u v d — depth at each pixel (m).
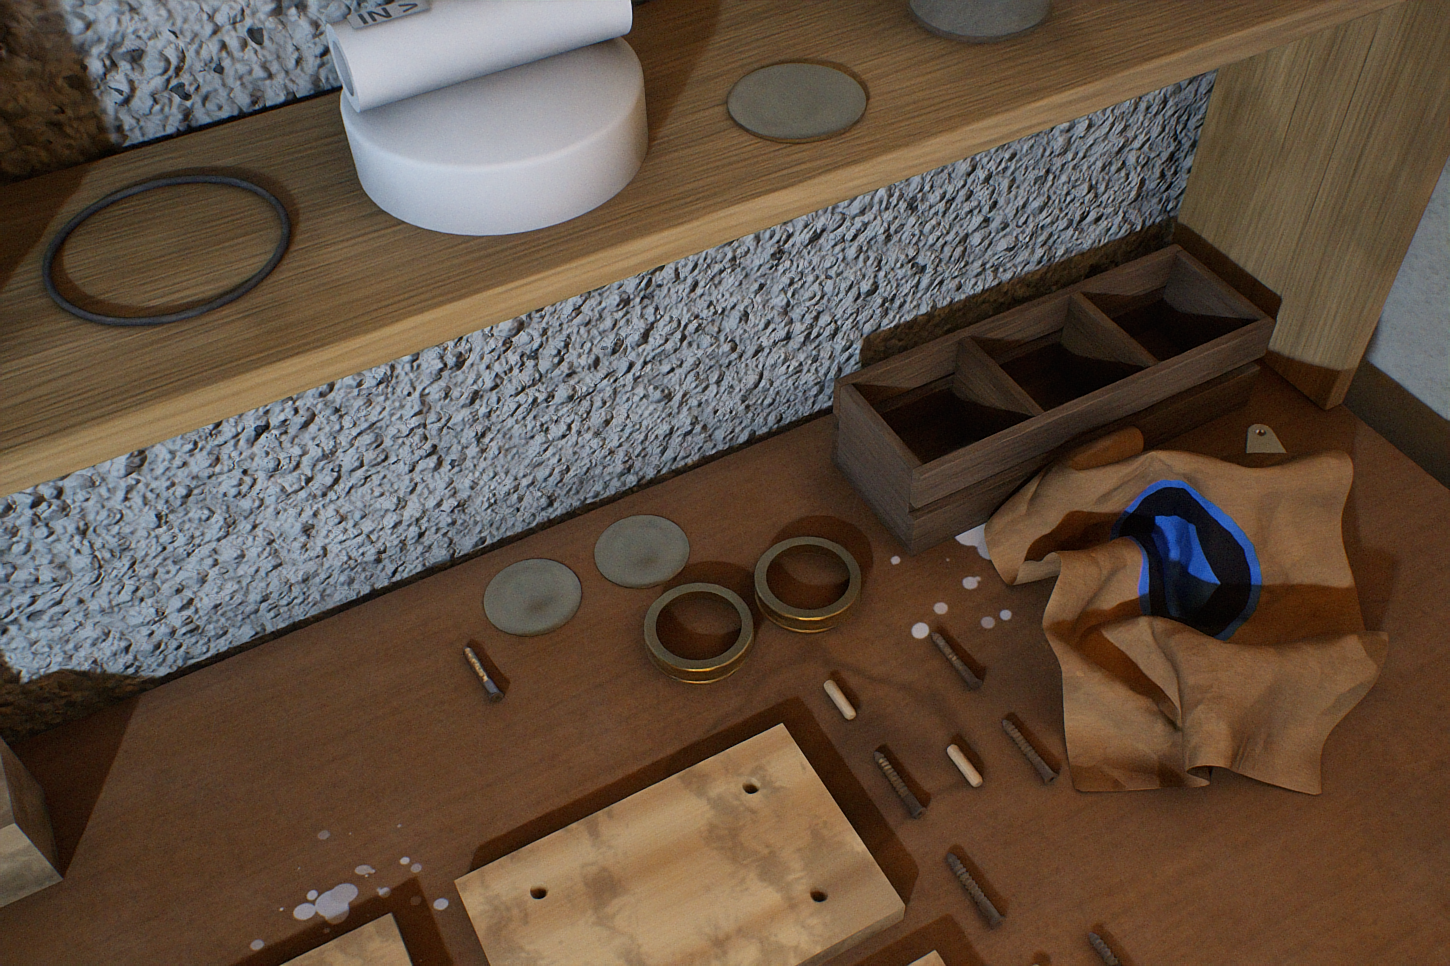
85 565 0.827
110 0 0.628
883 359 1.085
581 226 0.612
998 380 0.966
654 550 0.975
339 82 0.705
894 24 0.724
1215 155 1.055
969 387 1.007
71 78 0.643
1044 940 0.775
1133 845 0.813
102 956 0.782
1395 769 0.844
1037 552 0.946
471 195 0.593
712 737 0.871
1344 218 0.966
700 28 0.726
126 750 0.875
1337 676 0.828
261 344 0.563
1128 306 1.084
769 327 0.992
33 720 0.896
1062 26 0.718
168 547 0.854
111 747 0.877
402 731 0.880
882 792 0.841
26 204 0.633
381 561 0.957
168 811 0.845
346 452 0.874
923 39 0.713
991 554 0.958
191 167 0.650
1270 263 1.046
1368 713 0.871
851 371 1.075
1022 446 0.941
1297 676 0.816
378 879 0.810
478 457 0.936
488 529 0.989
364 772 0.860
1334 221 0.975
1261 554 0.888
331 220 0.619
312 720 0.887
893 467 0.935
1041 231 1.073
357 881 0.810
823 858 0.793
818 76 0.687
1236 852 0.809
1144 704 0.843
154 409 0.540
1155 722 0.845
